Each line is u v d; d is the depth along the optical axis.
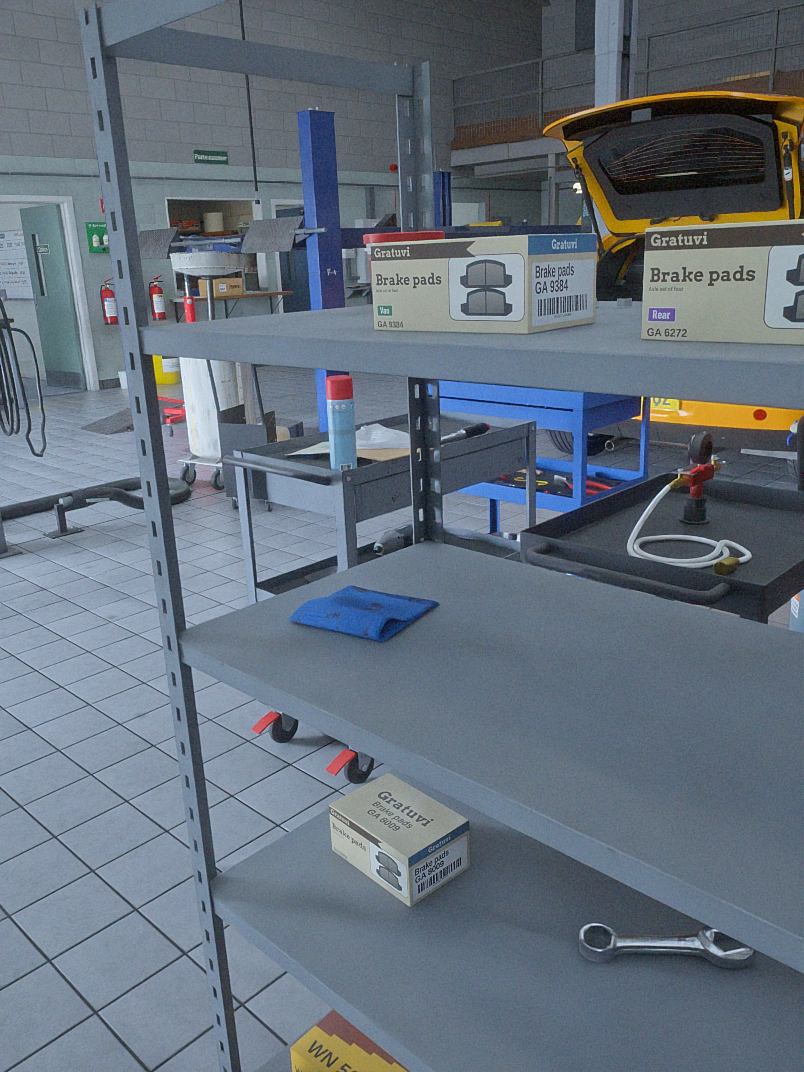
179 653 1.104
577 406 2.875
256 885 1.232
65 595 3.840
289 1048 1.424
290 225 6.477
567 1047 0.962
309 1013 1.661
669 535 1.661
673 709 0.892
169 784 2.411
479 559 1.350
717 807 0.735
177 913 1.931
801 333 0.575
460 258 0.753
